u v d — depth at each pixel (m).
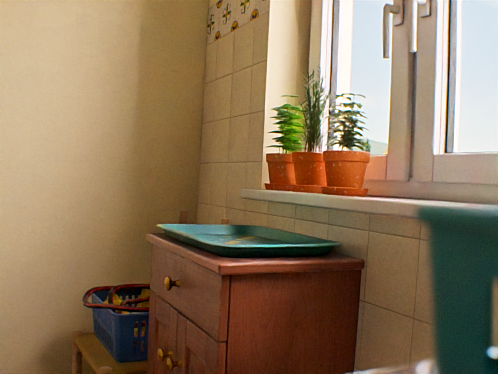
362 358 1.087
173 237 1.275
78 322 1.819
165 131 1.934
